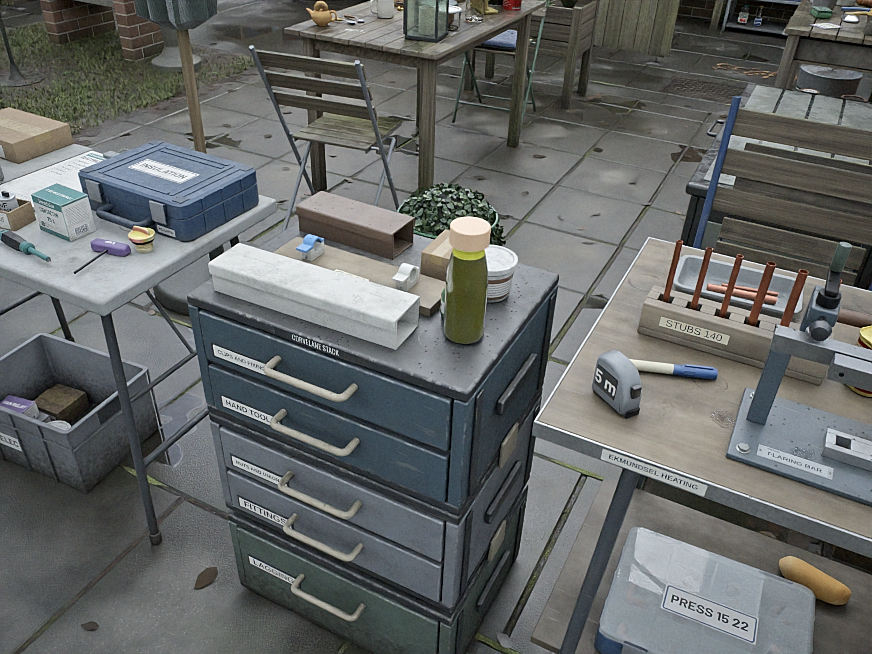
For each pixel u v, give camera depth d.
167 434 2.168
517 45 3.813
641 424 0.979
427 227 2.090
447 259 1.316
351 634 1.606
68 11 5.435
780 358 0.916
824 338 0.821
